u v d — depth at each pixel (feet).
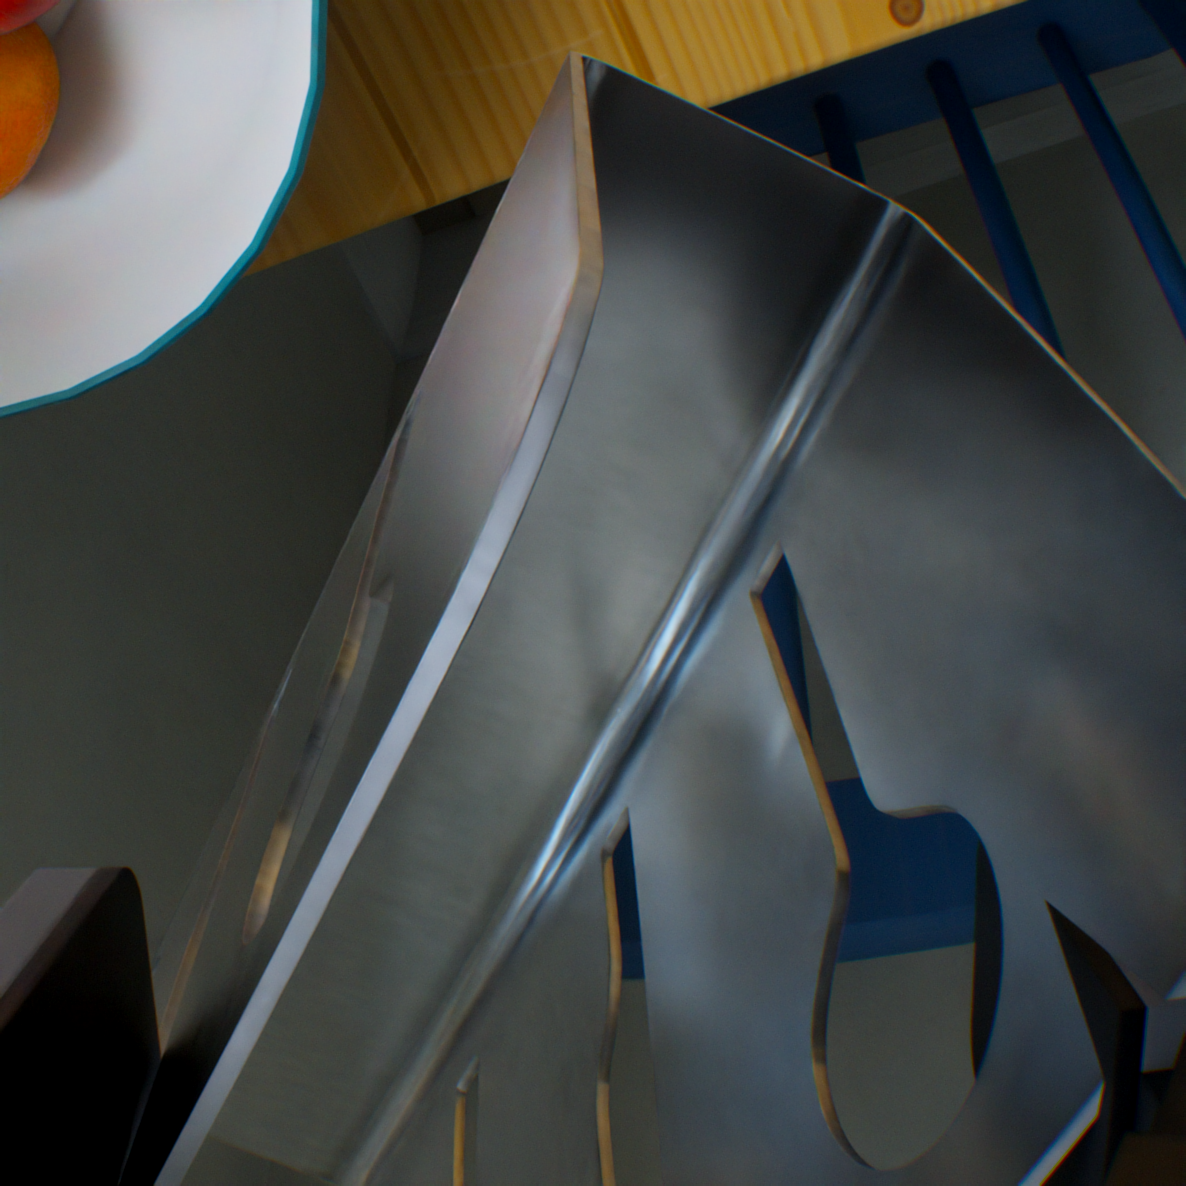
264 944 0.307
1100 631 0.354
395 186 1.599
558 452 0.631
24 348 1.539
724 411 0.619
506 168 1.574
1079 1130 0.289
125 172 1.532
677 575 0.644
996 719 0.386
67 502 2.536
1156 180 3.274
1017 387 0.444
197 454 2.983
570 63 0.534
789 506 0.590
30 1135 0.328
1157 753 0.313
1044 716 0.364
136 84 1.497
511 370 0.317
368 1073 0.741
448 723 0.675
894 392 0.533
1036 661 0.378
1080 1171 0.296
